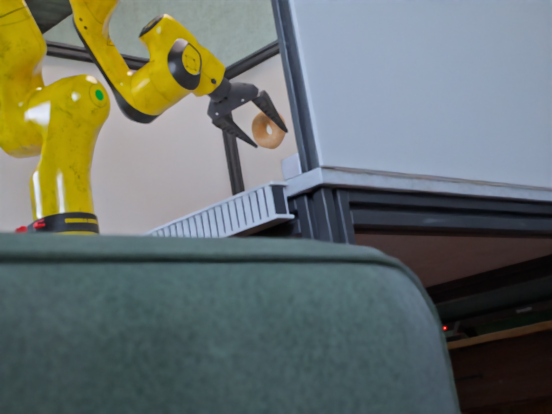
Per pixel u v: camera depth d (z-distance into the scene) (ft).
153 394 1.175
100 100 5.716
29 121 5.813
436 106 4.362
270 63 9.390
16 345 1.061
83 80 5.699
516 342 8.367
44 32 15.600
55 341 1.099
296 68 3.802
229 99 6.741
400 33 4.312
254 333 1.328
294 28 3.822
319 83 3.807
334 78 3.884
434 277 7.280
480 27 4.842
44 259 1.178
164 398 1.185
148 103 6.319
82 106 5.648
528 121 4.937
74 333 1.124
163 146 9.103
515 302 9.165
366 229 4.010
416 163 4.132
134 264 1.276
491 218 4.544
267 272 1.437
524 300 9.103
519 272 7.297
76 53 8.535
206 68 6.531
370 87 4.042
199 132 9.482
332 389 1.407
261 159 9.435
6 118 5.882
